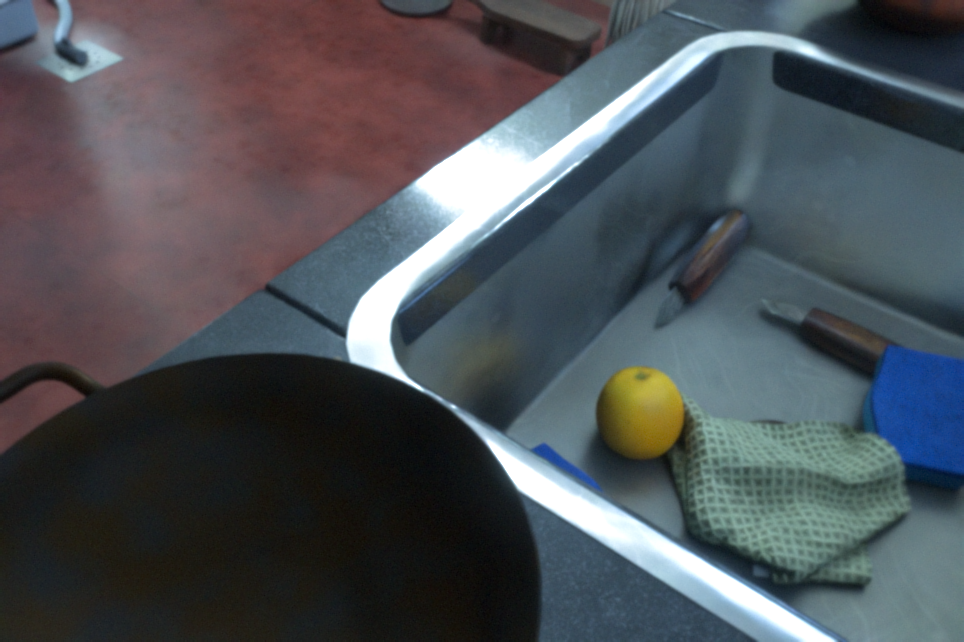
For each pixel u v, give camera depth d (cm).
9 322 175.8
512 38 261.7
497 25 258.8
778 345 81.0
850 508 67.5
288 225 198.9
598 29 244.3
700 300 84.9
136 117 227.7
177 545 41.6
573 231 69.5
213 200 204.5
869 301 85.2
